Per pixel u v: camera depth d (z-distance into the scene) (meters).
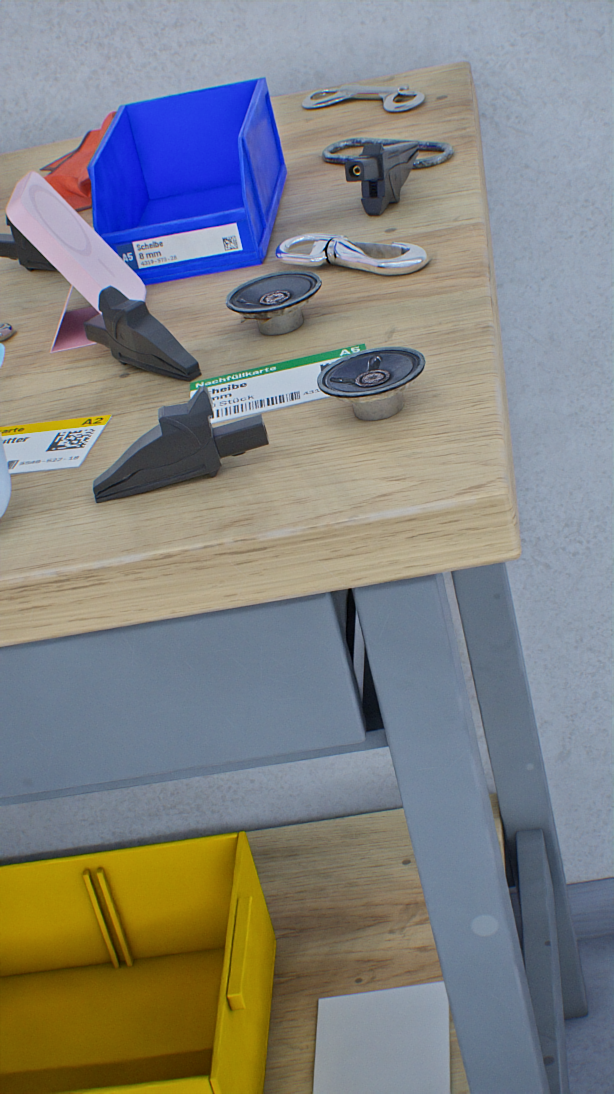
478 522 1.001
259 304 1.222
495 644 1.798
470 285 1.228
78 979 1.795
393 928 1.778
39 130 1.721
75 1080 1.678
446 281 1.242
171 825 2.046
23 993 1.793
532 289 1.773
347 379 1.097
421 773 1.139
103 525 1.053
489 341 1.151
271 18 1.670
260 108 1.401
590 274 1.765
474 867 1.168
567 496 1.864
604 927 2.084
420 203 1.372
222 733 1.129
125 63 1.692
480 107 1.700
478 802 1.147
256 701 1.119
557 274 1.766
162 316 1.290
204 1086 1.481
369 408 1.089
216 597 1.025
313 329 1.219
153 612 1.030
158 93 1.703
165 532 1.031
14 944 1.801
